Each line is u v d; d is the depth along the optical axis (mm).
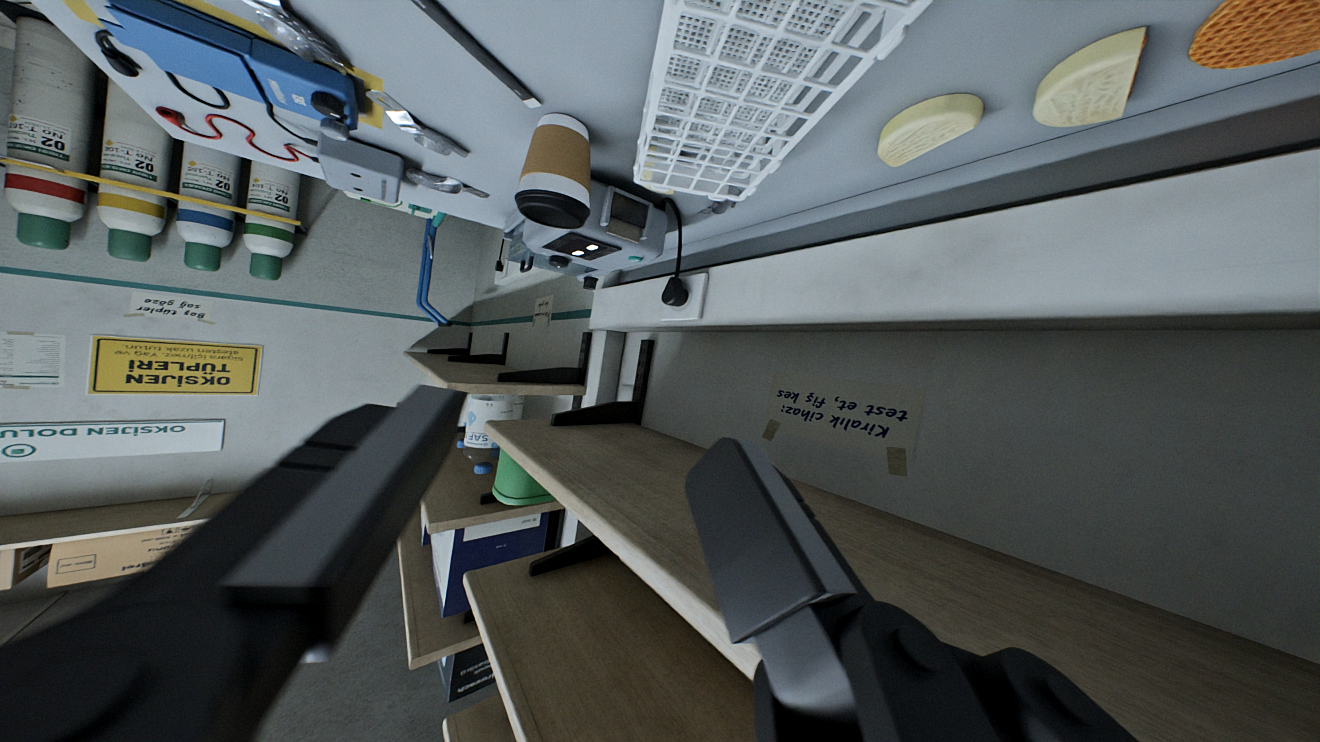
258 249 1476
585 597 571
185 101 342
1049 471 279
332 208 1701
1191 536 229
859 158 335
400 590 1576
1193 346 235
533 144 308
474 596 551
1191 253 201
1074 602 224
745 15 207
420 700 1107
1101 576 255
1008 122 273
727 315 465
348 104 296
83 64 1197
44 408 1316
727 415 535
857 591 51
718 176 336
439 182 449
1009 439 298
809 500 360
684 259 625
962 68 231
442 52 256
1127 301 217
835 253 361
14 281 1249
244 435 1627
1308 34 185
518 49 247
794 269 396
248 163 1529
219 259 1444
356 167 383
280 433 1696
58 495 1358
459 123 338
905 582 229
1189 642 196
